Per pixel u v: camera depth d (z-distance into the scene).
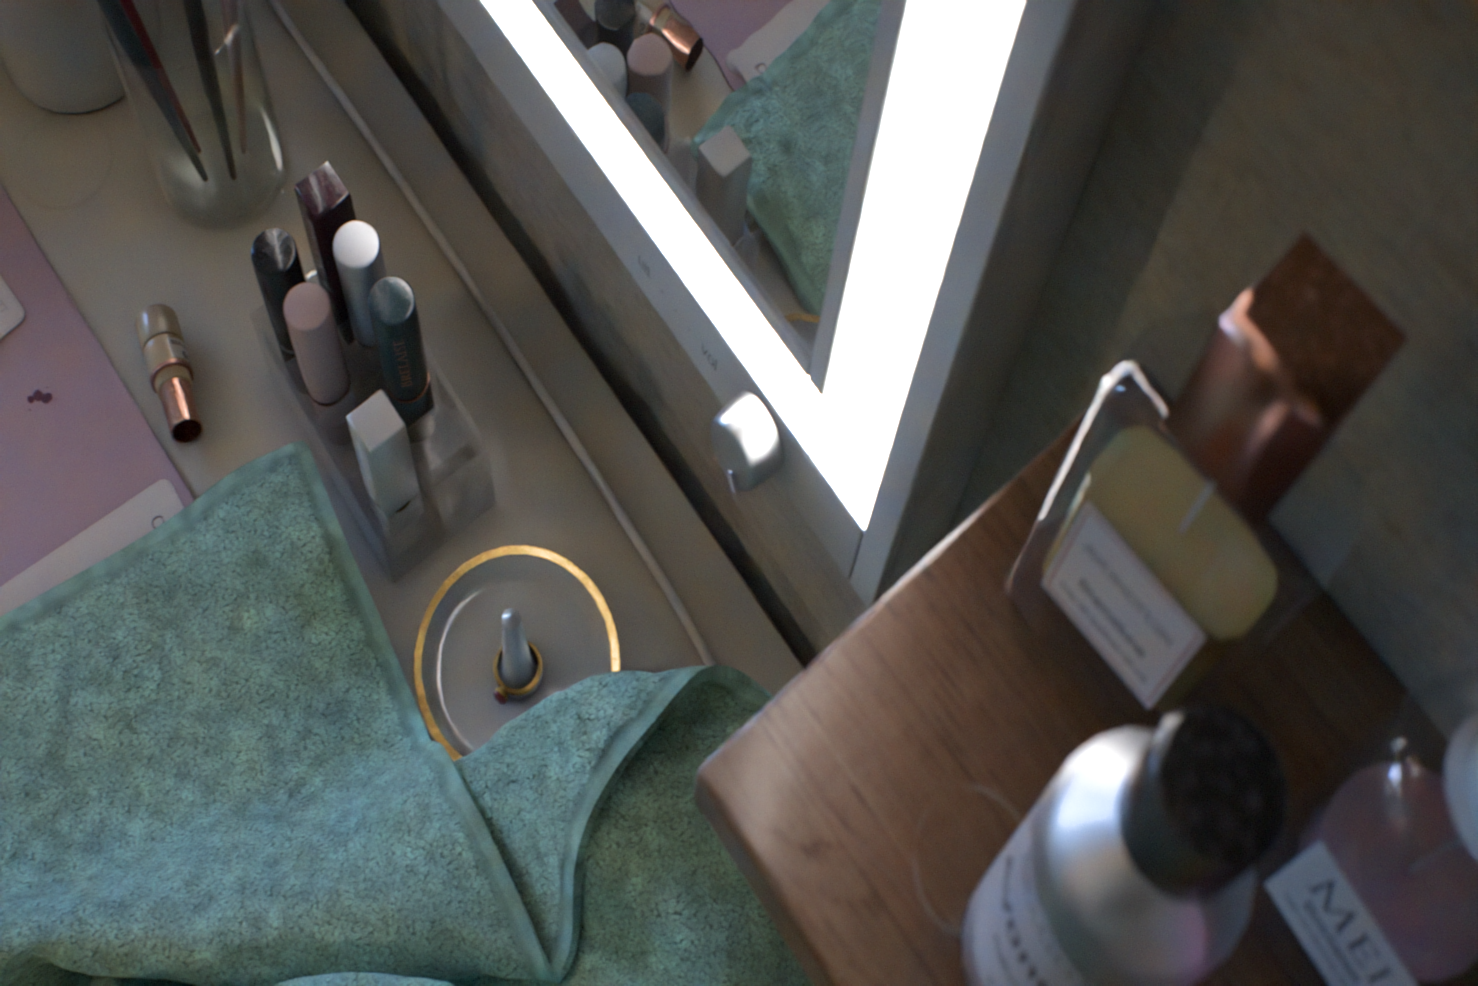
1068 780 0.231
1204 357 0.228
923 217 0.324
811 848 0.294
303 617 0.574
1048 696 0.308
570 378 0.631
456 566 0.599
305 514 0.576
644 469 0.618
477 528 0.605
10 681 0.565
